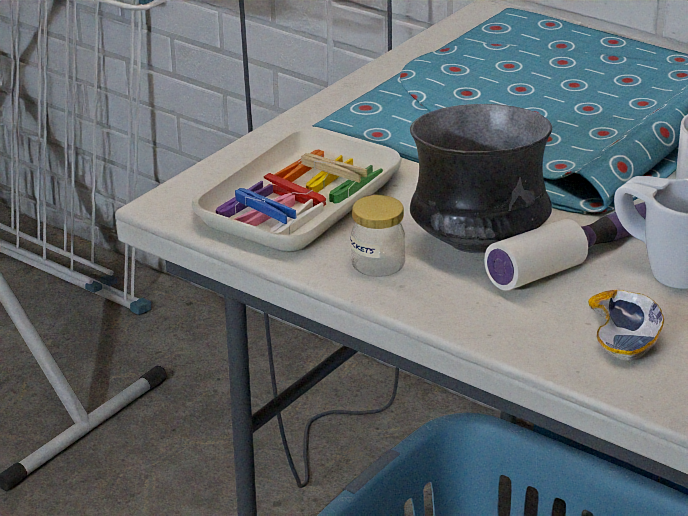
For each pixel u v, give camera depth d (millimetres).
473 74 2180
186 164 3012
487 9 2388
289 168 1960
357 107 2113
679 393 1597
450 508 2377
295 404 2831
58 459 2712
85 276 3155
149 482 2659
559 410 1619
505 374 1643
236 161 2007
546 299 1740
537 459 2300
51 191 3293
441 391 2857
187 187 1954
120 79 3022
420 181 1790
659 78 2161
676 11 2262
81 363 2941
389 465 2258
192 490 2641
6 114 3274
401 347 1717
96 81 3013
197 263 1859
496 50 2243
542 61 2212
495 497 2362
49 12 3062
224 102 2888
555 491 2298
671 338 1676
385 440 2743
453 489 2369
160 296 3123
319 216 1884
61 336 3014
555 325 1698
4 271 3206
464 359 1672
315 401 2837
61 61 3102
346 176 1934
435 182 1760
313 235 1813
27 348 2983
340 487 2642
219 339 3000
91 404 2838
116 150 3115
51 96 3165
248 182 1943
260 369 2919
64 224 3175
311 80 2739
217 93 2887
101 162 3161
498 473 2346
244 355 1980
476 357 1658
